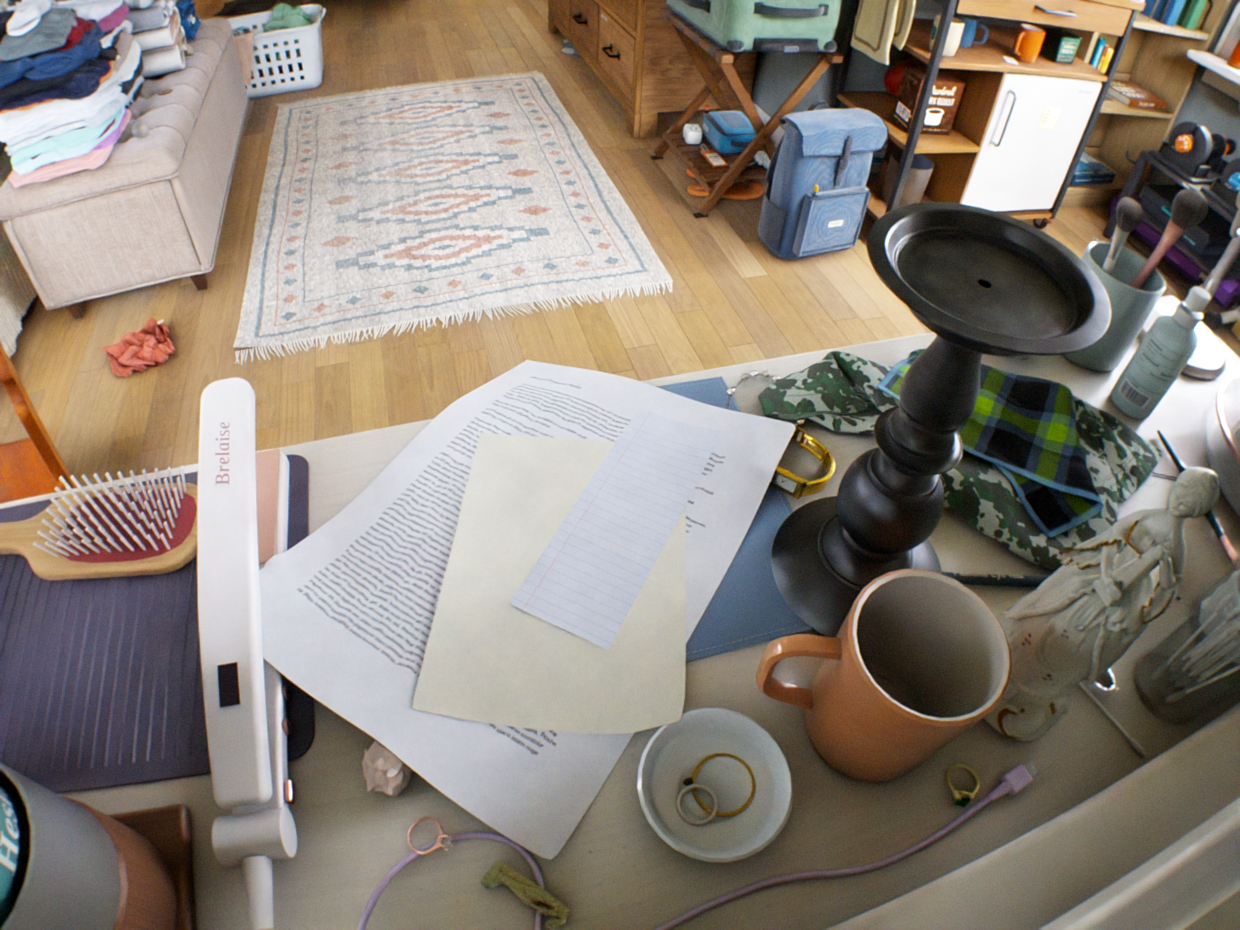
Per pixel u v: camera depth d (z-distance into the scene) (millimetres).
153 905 265
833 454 517
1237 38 1925
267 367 1668
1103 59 2059
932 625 357
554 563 440
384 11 3796
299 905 302
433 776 341
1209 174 1989
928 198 2214
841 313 1893
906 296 258
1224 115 2065
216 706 321
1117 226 514
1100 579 295
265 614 390
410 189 2262
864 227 2220
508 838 330
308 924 297
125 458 1454
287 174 2340
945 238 302
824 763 364
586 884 320
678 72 2431
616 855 330
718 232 2145
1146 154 2065
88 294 1704
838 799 350
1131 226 500
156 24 1772
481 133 2569
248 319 1784
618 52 2523
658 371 1702
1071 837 291
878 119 1847
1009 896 275
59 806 236
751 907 313
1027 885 277
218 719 318
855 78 2171
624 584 432
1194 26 1978
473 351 1728
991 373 551
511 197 2236
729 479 484
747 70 2492
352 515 462
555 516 464
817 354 594
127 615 400
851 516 381
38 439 1024
